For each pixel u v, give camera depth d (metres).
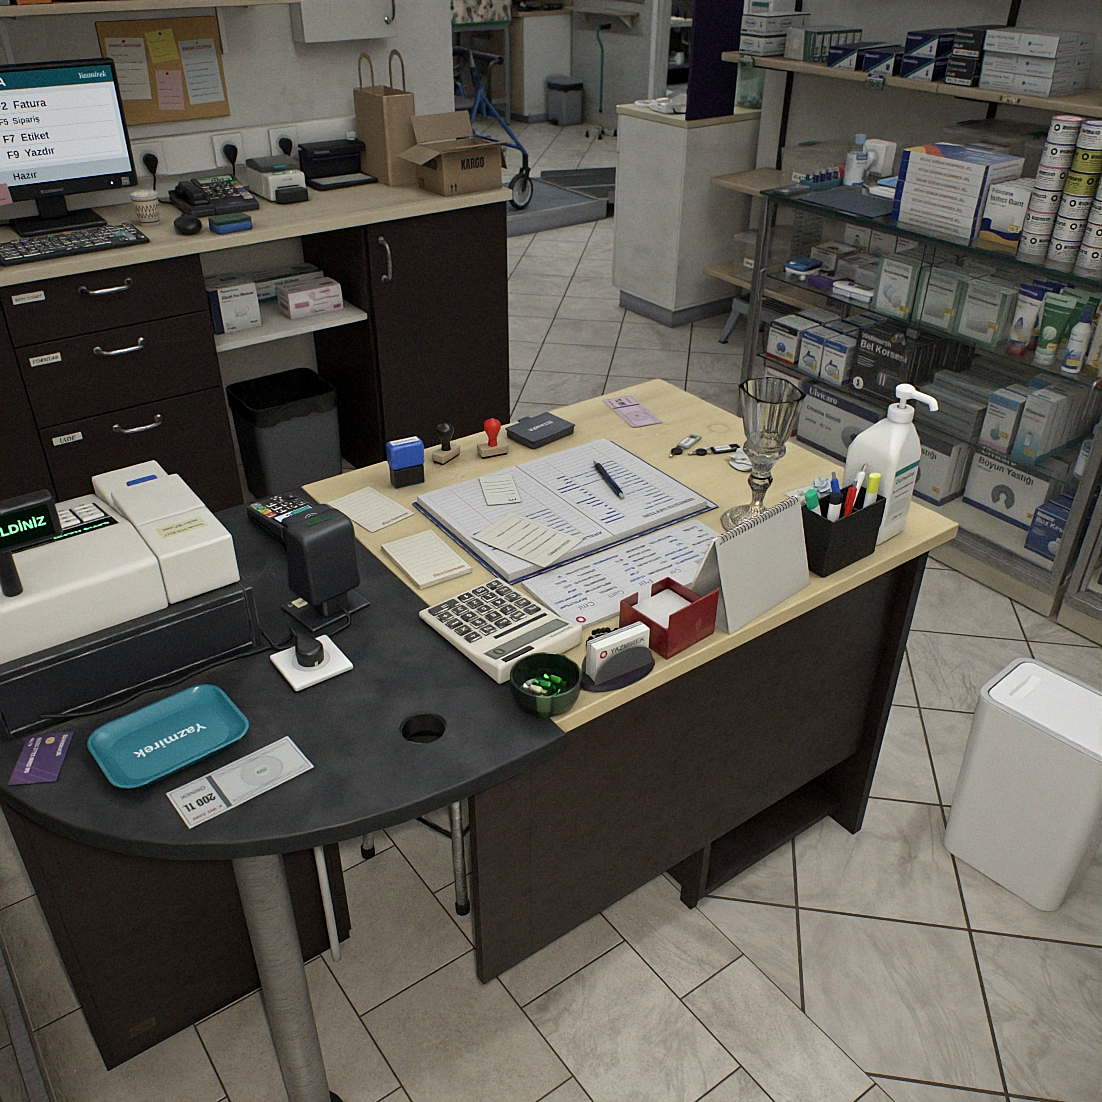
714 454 1.909
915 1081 1.665
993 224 2.603
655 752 1.560
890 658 1.862
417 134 2.984
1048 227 2.484
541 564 1.551
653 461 1.884
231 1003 1.776
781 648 1.647
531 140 8.253
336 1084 1.655
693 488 1.797
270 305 3.052
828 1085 1.658
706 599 1.389
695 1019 1.754
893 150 3.201
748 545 1.437
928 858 2.053
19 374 2.477
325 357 3.365
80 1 2.391
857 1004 1.780
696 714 1.582
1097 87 3.186
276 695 1.324
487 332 3.250
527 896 1.526
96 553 1.289
